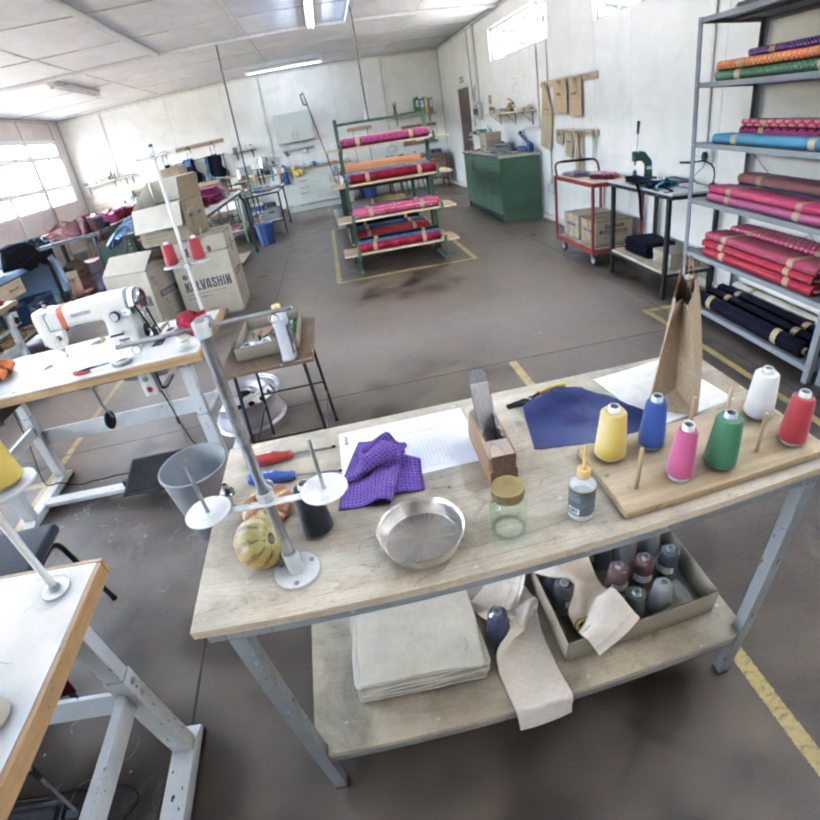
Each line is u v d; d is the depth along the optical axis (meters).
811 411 0.810
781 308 2.847
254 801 1.119
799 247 2.495
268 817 1.084
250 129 9.780
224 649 1.542
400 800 1.095
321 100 9.769
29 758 0.618
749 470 0.823
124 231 4.544
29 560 0.816
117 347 0.560
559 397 1.135
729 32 2.778
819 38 2.043
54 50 4.557
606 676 1.104
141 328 2.058
